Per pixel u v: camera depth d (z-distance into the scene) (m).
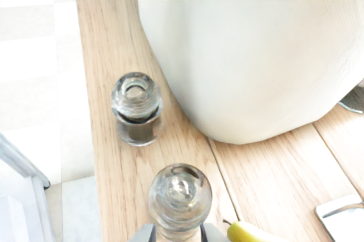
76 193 1.046
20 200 0.877
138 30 0.456
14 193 0.888
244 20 0.179
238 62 0.203
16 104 1.257
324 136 0.358
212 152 0.341
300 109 0.264
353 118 0.376
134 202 0.298
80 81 1.351
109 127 0.349
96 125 0.350
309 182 0.322
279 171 0.327
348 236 0.288
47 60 1.416
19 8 1.630
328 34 0.168
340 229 0.291
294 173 0.327
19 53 1.433
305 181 0.322
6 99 1.269
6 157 0.786
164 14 0.366
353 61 0.221
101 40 0.438
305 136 0.357
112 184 0.308
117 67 0.408
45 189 1.044
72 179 1.075
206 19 0.211
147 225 0.180
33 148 1.140
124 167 0.320
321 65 0.194
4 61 1.397
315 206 0.307
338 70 0.220
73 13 1.634
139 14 0.478
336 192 0.317
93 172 1.094
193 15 0.233
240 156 0.336
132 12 0.481
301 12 0.157
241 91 0.222
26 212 0.858
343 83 0.257
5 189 0.894
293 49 0.176
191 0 0.235
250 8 0.171
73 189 1.053
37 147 1.144
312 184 0.321
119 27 0.458
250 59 0.194
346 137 0.359
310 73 0.200
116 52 0.425
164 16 0.366
